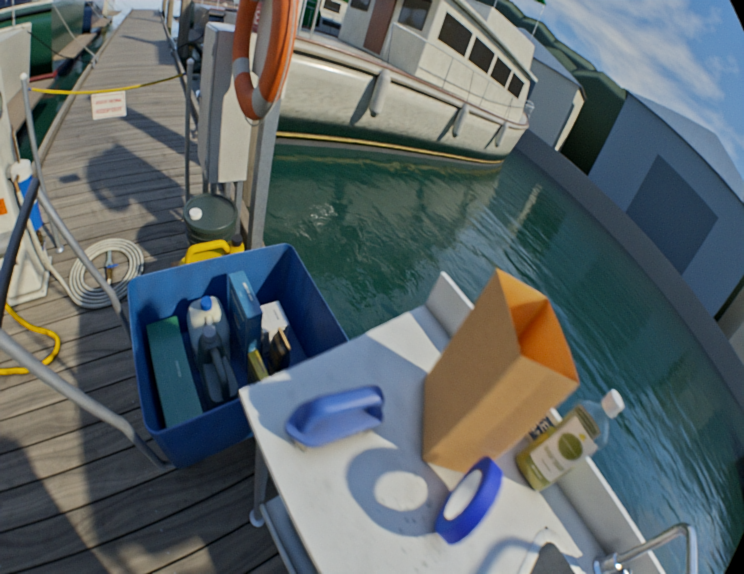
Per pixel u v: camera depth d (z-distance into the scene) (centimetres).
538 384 31.0
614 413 33.7
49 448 73.3
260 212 145.6
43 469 67.3
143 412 58.8
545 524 41.3
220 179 155.4
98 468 81.0
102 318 120.8
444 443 40.6
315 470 38.6
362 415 43.1
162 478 91.7
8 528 45.5
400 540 35.2
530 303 42.5
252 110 100.8
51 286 114.9
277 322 111.2
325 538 32.8
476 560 35.2
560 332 36.4
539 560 41.1
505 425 36.3
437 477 43.4
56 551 53.6
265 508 78.6
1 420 65.2
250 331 95.2
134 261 149.2
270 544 92.6
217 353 79.5
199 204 141.3
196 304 95.2
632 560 32.9
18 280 94.8
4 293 27.0
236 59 110.0
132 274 143.4
